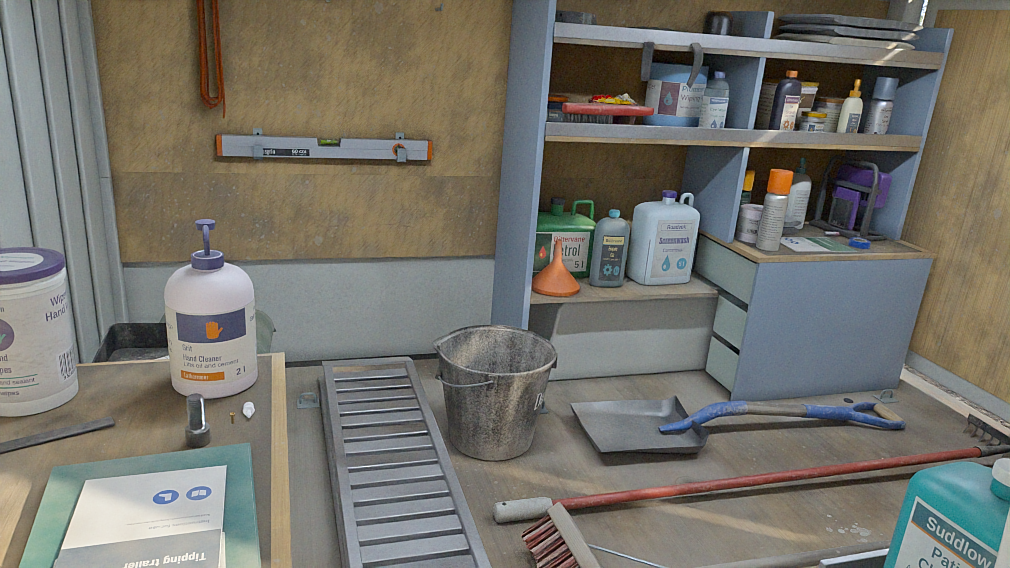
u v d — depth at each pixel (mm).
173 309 1010
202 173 2063
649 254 2262
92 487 815
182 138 2013
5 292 914
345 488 1547
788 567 1488
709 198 2321
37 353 960
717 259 2359
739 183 2177
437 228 2318
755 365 2247
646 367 2409
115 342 1427
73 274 1651
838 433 2145
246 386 1079
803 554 1511
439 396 2181
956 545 883
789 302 2201
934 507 908
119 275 2068
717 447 2022
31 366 959
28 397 969
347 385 2001
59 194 1586
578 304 2253
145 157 2005
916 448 2096
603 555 1571
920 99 2312
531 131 1993
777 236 2168
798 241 2304
